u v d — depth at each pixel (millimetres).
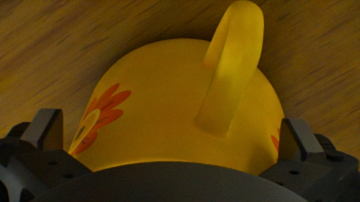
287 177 161
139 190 96
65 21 298
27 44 304
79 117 318
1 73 311
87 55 304
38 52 305
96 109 261
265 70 301
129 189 97
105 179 103
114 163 208
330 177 169
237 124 240
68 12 296
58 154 169
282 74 301
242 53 202
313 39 293
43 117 219
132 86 259
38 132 204
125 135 225
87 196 98
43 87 313
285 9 288
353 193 185
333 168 170
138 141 218
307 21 290
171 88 250
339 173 180
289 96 305
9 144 186
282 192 105
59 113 225
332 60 296
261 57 298
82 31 299
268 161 236
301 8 287
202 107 220
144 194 95
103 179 103
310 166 169
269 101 277
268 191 103
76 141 252
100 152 221
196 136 222
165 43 286
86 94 313
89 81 310
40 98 315
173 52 277
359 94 302
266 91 282
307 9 287
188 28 295
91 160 218
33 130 206
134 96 250
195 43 285
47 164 162
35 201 106
